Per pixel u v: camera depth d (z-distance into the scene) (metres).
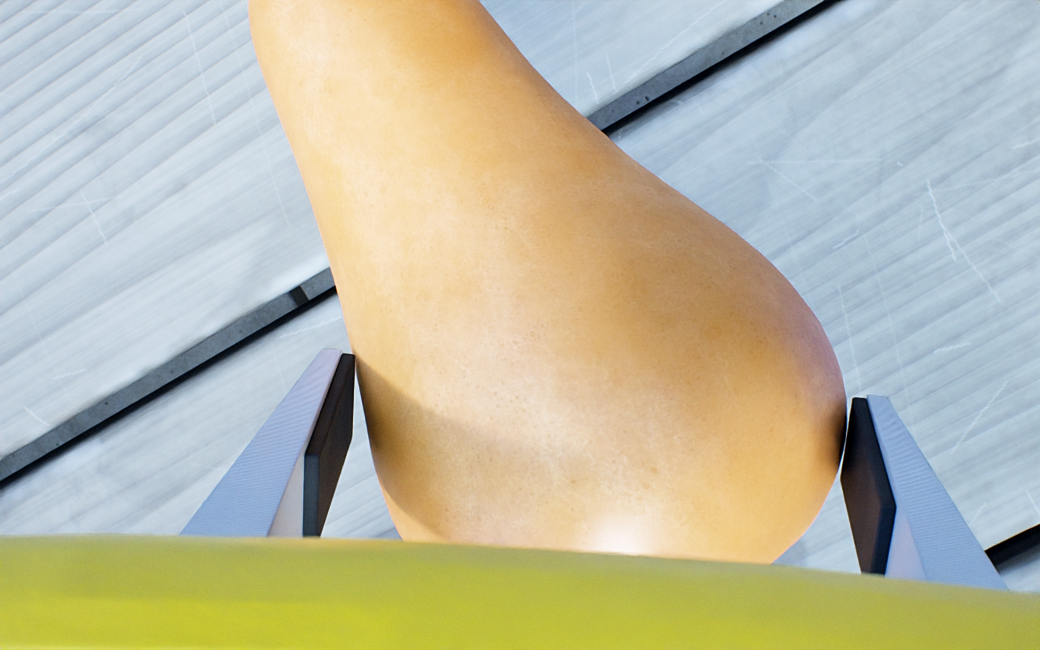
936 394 0.384
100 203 0.402
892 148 0.373
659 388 0.227
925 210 0.375
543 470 0.226
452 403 0.233
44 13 0.393
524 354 0.229
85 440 0.423
